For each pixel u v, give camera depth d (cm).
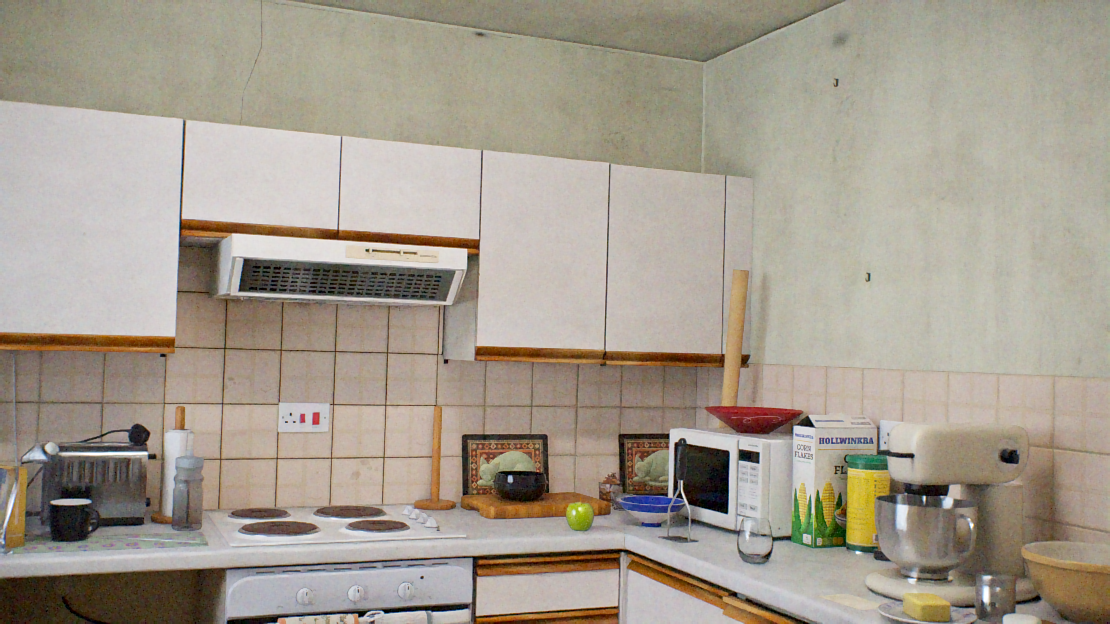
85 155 272.3
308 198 293.4
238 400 314.9
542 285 319.1
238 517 288.9
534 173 318.9
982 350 257.0
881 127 292.9
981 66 260.9
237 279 273.4
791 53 332.0
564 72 357.6
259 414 317.1
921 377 274.2
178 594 308.1
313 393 323.2
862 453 283.7
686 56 370.6
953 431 222.8
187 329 309.9
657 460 365.0
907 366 280.0
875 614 207.8
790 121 331.0
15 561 235.5
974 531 214.3
